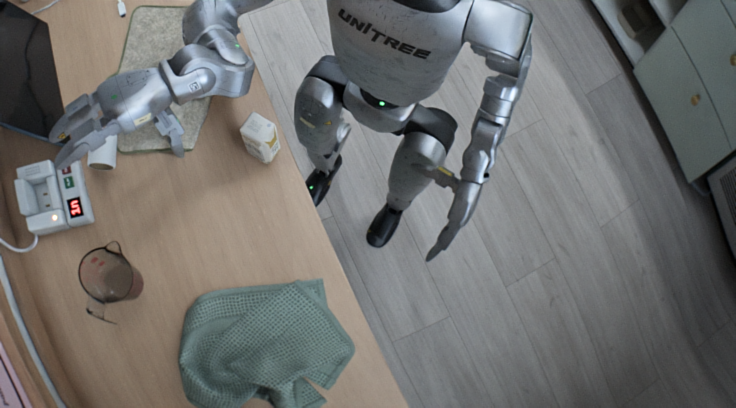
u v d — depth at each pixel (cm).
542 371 132.2
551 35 197.0
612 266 149.7
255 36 201.3
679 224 152.7
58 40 98.9
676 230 151.7
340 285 76.0
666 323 130.9
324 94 113.3
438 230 163.3
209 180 85.2
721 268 137.3
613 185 165.4
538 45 195.2
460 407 129.1
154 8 101.6
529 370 133.5
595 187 165.9
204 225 81.4
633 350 128.1
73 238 79.8
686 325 128.2
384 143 179.3
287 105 187.4
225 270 77.6
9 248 73.7
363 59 86.6
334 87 113.9
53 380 61.0
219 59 71.8
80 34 99.4
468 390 132.7
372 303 152.2
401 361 141.1
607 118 178.6
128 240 80.0
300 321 72.5
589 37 195.7
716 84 133.0
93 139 64.0
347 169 175.2
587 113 180.2
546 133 177.7
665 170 165.3
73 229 80.6
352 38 82.8
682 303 133.7
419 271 156.7
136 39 98.4
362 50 83.3
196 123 89.0
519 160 173.5
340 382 67.5
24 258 77.3
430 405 131.0
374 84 92.8
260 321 72.3
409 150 107.7
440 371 138.0
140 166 86.4
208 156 87.3
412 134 108.9
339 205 169.2
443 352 141.6
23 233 79.7
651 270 145.4
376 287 154.8
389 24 76.8
